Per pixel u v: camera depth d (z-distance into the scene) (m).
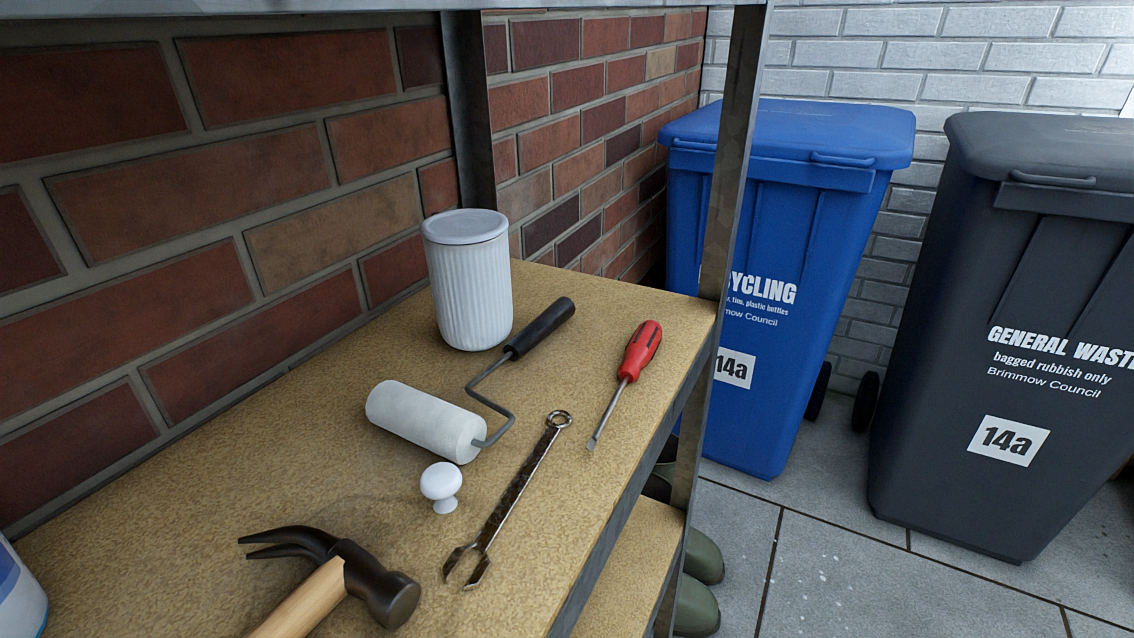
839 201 1.052
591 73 0.973
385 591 0.296
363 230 0.578
